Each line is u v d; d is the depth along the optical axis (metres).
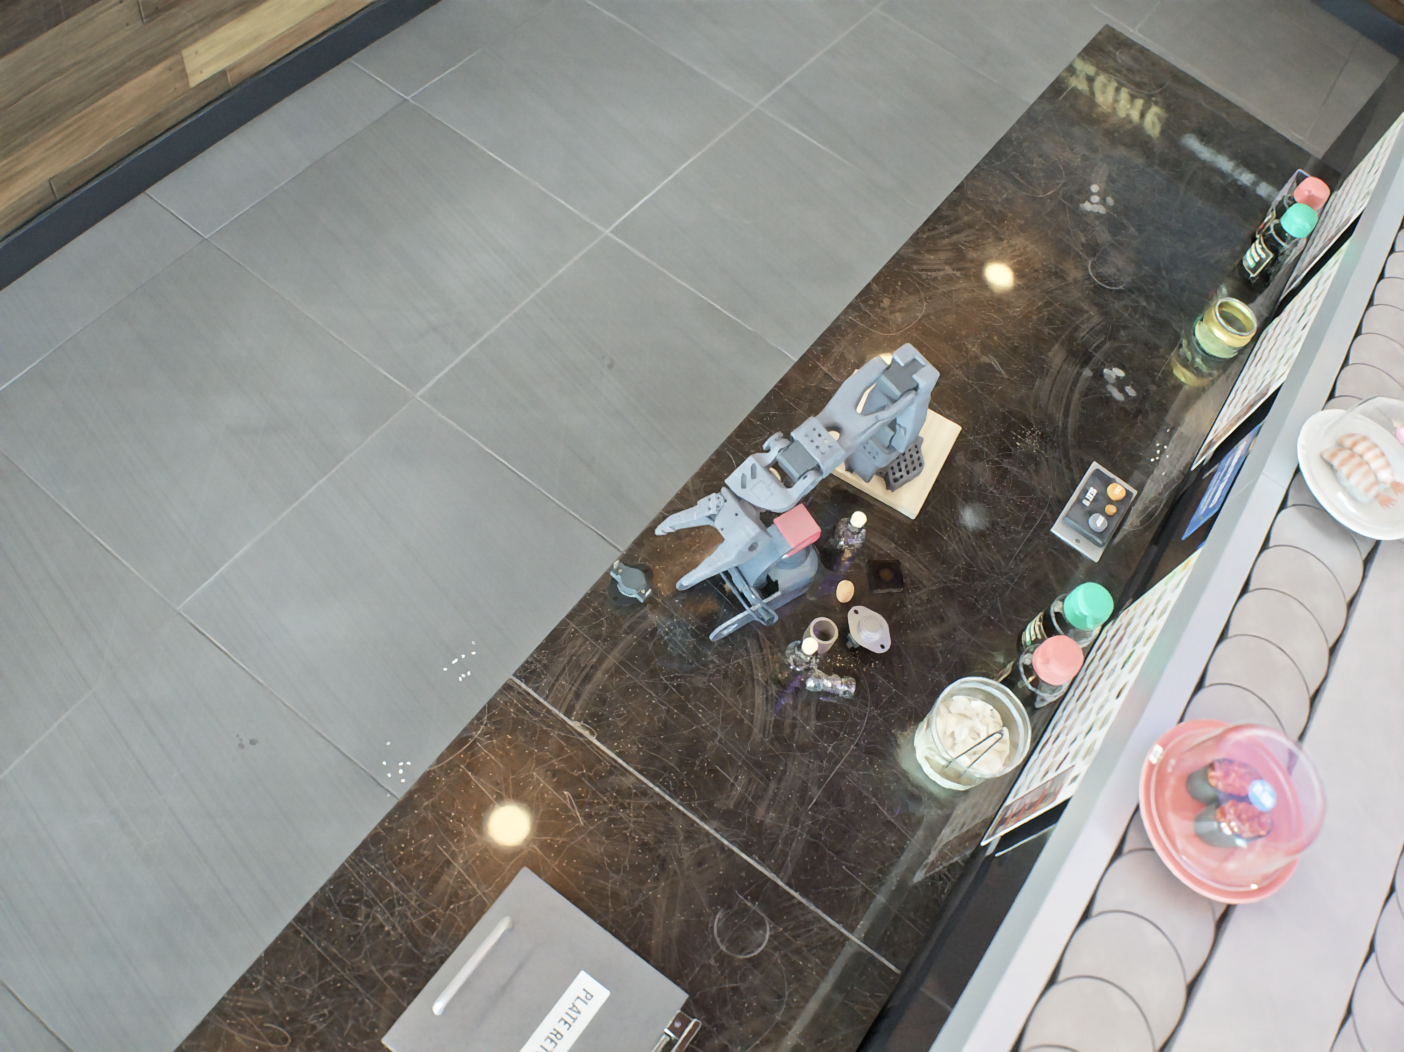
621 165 2.546
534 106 2.589
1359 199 1.554
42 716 1.734
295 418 2.079
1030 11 3.158
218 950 1.623
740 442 1.359
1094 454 1.454
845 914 1.110
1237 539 1.012
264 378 2.108
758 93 2.752
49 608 1.819
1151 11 3.295
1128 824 0.865
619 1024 1.017
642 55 2.745
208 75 2.240
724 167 2.602
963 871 1.155
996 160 1.700
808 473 1.094
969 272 1.570
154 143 2.210
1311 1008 0.809
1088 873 0.831
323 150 2.409
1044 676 1.140
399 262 2.298
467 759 1.116
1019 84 2.974
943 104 2.868
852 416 1.114
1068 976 0.795
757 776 1.163
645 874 1.094
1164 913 0.830
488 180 2.452
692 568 1.265
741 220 2.529
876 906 1.119
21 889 1.603
